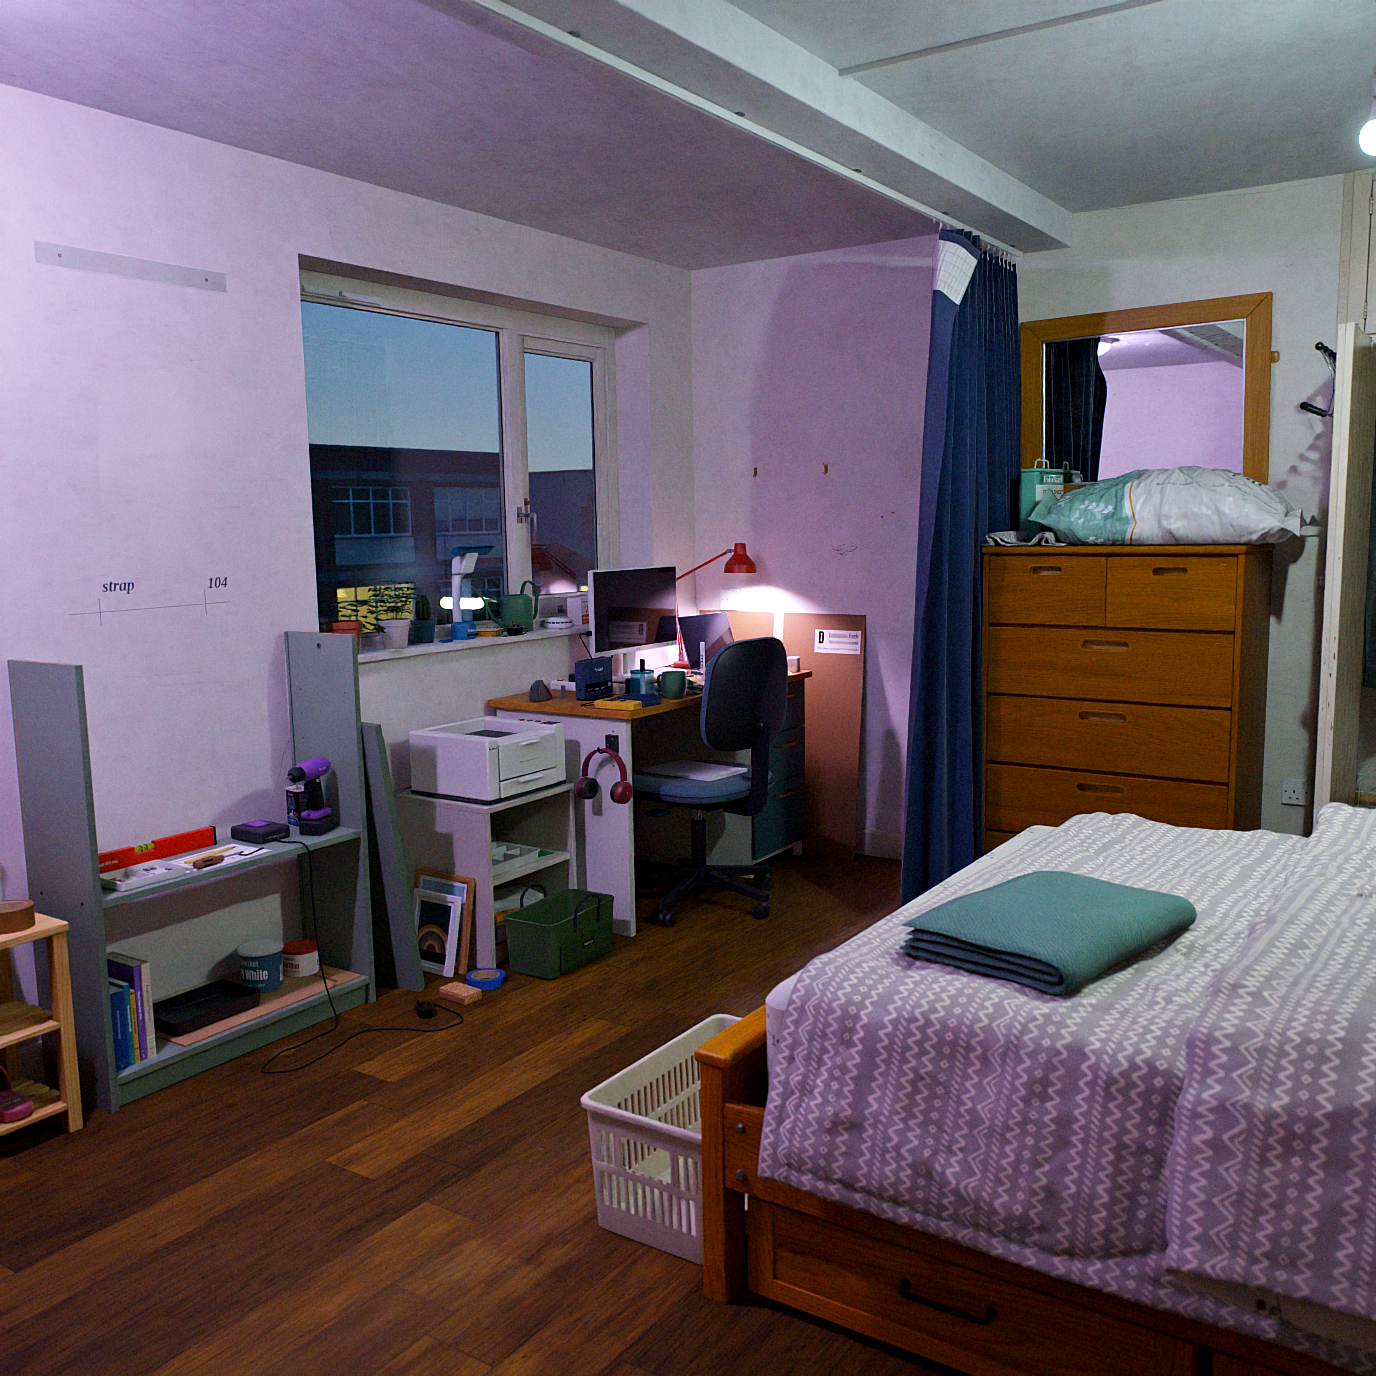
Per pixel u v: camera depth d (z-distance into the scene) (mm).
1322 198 3866
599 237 4517
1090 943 2000
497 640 4301
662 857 4933
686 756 4810
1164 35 2690
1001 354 4235
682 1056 2644
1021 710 4074
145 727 3248
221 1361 2035
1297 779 4097
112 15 2487
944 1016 1918
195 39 2617
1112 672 3896
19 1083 2912
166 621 3280
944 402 3763
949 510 3893
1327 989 1739
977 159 3564
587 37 2355
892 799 4933
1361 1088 1543
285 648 3568
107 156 3071
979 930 2070
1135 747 3885
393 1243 2361
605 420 5038
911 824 4086
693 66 2516
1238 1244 1534
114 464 3134
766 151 3109
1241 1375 1705
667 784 4173
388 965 3672
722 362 5122
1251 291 4007
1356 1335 1493
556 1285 2222
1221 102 3139
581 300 4591
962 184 3487
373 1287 2226
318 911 3628
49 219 2962
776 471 5044
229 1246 2361
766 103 2749
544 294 4422
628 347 5004
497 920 3865
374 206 3768
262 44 2651
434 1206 2487
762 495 5093
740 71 2549
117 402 3131
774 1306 2152
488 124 3211
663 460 5078
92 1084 2939
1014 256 4315
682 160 3565
